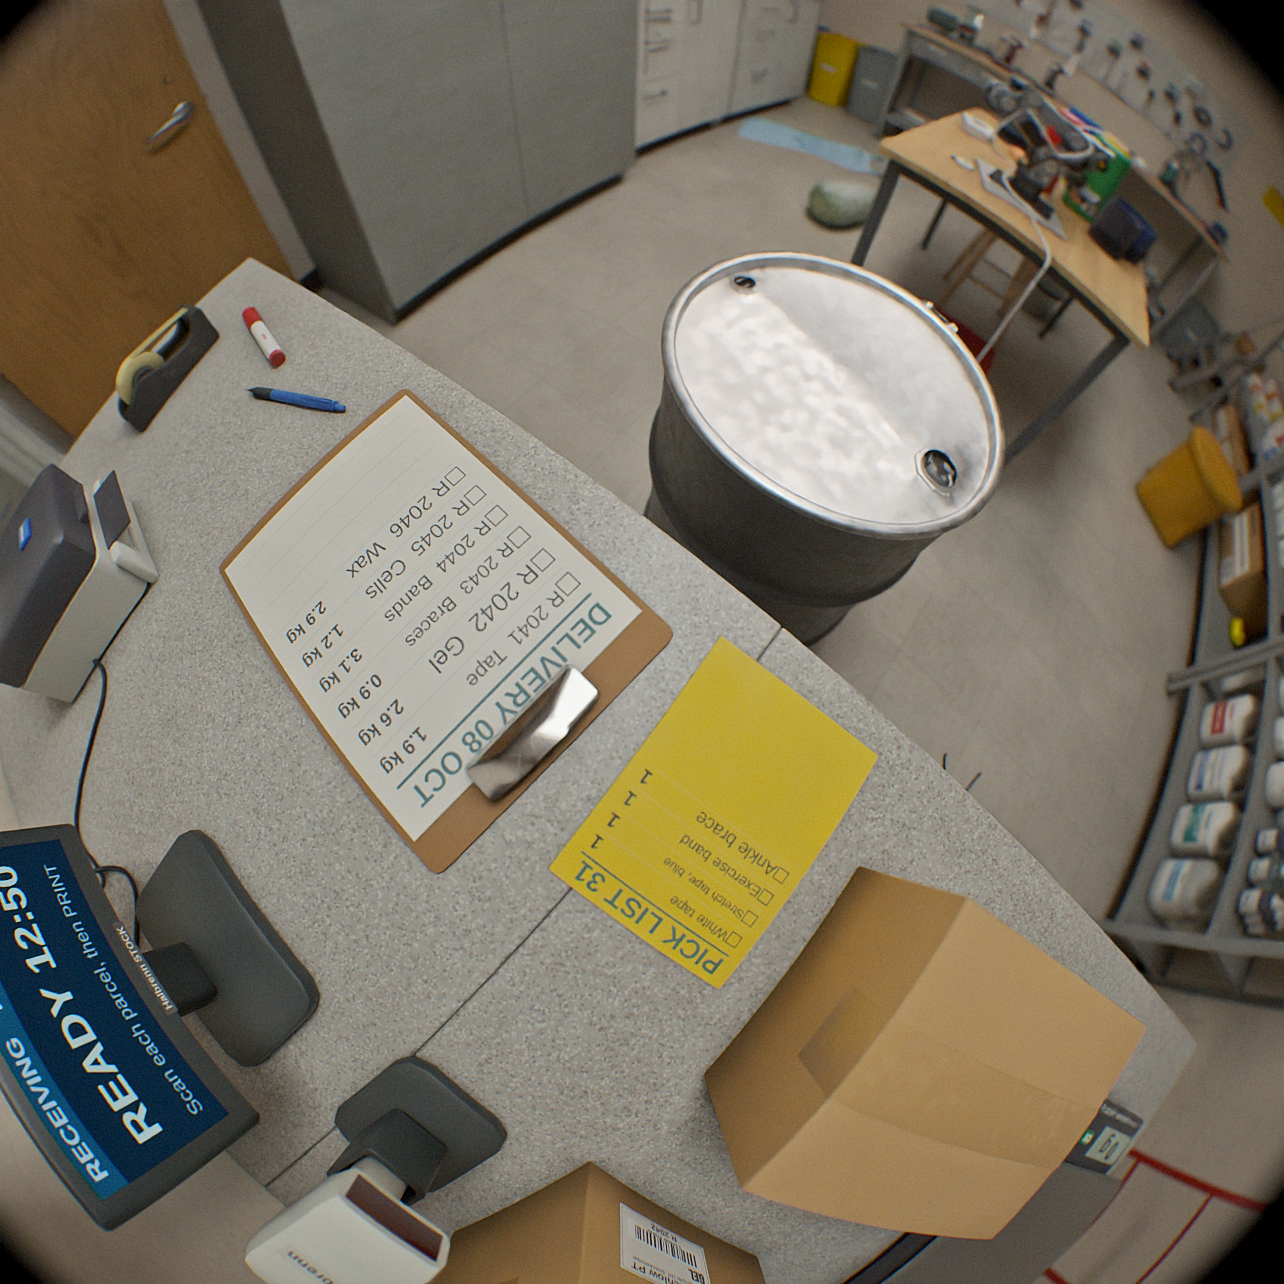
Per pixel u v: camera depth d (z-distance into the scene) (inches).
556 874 12.63
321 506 15.03
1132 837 42.73
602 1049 11.48
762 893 12.49
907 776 13.26
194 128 24.90
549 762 13.26
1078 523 52.97
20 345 24.11
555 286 60.45
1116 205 23.96
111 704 13.52
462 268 60.69
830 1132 6.61
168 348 16.44
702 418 21.14
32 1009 4.12
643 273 61.16
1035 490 53.90
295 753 13.33
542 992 11.89
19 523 10.08
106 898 8.34
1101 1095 6.00
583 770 13.35
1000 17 34.86
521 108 42.23
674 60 51.95
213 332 17.15
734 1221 9.65
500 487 15.11
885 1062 6.96
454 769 13.14
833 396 22.56
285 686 13.80
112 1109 4.14
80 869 8.10
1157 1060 9.48
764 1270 8.80
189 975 10.11
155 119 19.86
